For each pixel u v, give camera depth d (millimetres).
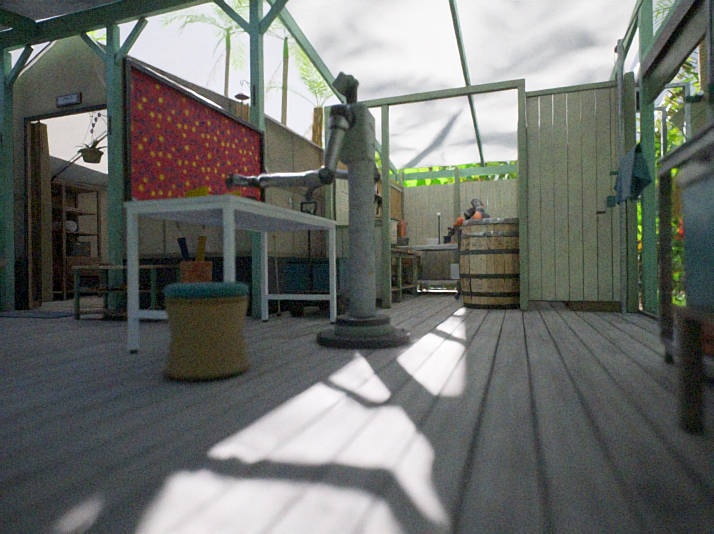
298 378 1757
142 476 945
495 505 814
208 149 2977
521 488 875
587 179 3998
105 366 2017
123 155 2316
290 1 4169
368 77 5246
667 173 1941
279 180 2375
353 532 737
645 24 3756
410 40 4577
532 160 4148
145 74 2456
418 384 1646
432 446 1082
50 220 5164
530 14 4135
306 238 4955
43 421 1296
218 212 2591
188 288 1708
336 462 1000
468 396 1489
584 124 4006
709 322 970
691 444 1074
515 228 4333
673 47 3115
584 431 1166
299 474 946
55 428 1237
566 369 1902
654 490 860
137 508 819
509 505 813
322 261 3741
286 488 887
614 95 3928
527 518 771
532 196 4148
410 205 7807
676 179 1731
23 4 4211
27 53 4697
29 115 4905
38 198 5061
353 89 2619
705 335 1705
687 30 2860
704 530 730
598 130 3969
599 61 4814
